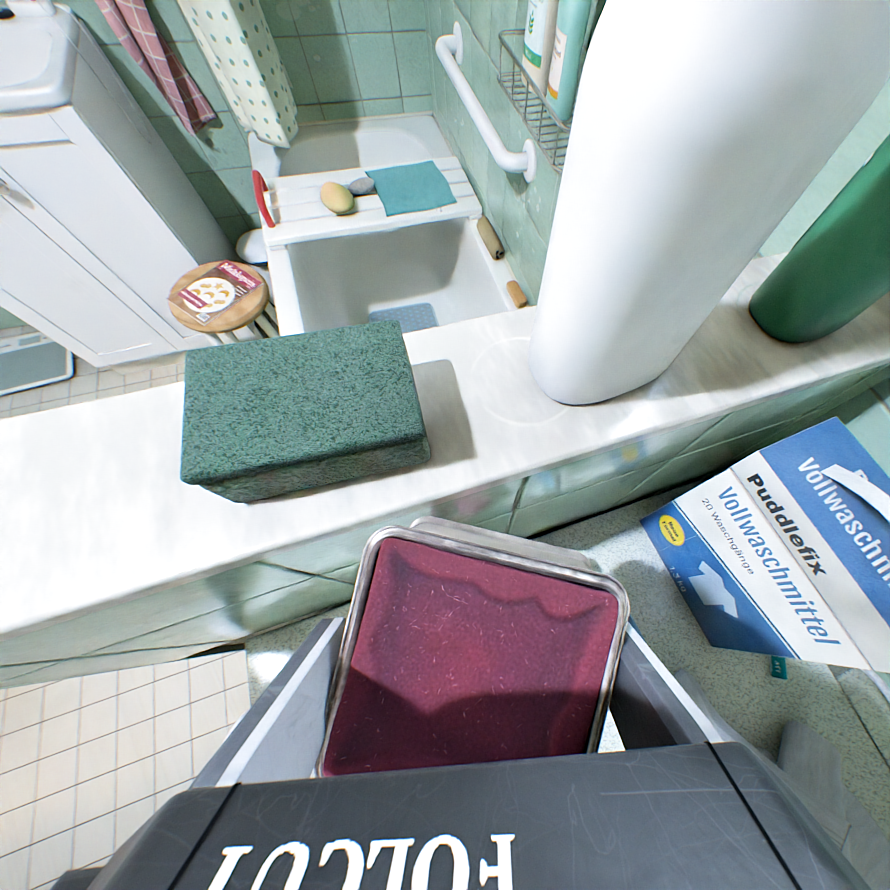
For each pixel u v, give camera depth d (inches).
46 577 5.56
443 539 3.84
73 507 5.98
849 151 11.22
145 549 5.82
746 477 10.47
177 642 10.75
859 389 11.94
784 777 12.51
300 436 5.37
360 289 60.77
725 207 3.95
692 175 3.51
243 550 5.93
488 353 7.87
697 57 2.85
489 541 4.93
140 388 56.72
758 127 3.25
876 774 13.96
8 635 5.45
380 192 42.93
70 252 40.16
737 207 4.02
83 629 6.82
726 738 13.62
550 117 21.17
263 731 2.73
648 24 2.92
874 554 8.92
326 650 3.84
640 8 2.94
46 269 41.01
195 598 7.49
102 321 47.93
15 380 54.41
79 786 38.49
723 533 12.17
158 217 40.06
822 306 7.56
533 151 28.85
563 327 5.71
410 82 49.19
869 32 2.97
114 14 36.25
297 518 6.20
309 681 3.44
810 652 10.57
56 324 46.37
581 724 3.74
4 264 39.37
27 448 6.29
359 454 5.72
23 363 55.58
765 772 2.10
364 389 5.76
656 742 3.06
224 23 31.52
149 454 6.42
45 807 37.66
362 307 59.48
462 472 6.76
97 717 40.81
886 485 9.71
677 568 15.50
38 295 42.94
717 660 15.08
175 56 40.26
